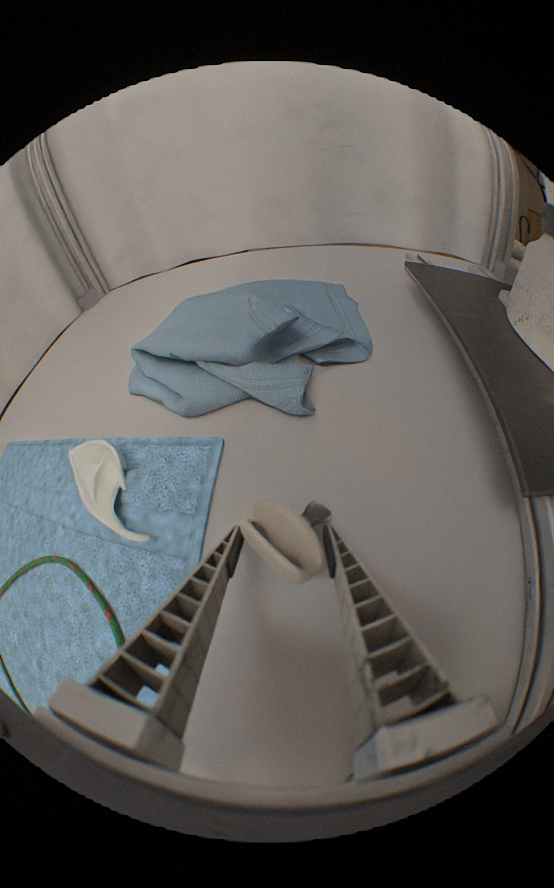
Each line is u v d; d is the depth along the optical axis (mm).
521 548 99
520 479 91
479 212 221
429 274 206
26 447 220
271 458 162
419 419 158
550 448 90
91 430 210
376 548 123
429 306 230
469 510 121
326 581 119
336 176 262
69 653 103
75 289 428
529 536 94
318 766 61
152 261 432
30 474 194
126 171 232
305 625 109
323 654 100
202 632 65
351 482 145
